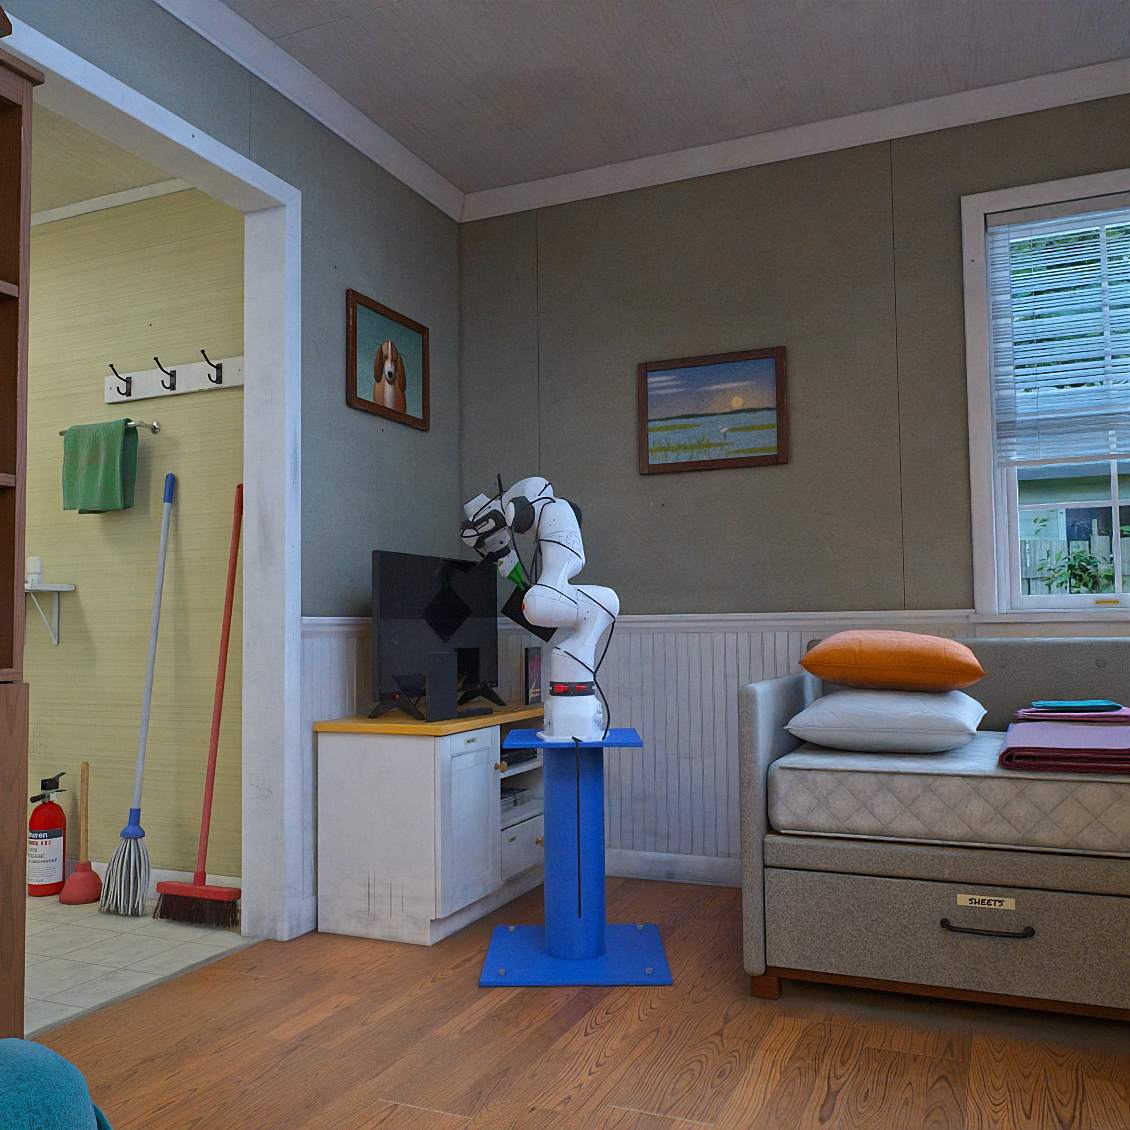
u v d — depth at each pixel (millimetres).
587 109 3115
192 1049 2038
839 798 2228
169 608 3247
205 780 3157
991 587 2990
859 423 3174
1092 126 2948
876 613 3107
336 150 3096
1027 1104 1762
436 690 2817
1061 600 2977
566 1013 2204
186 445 3250
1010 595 3032
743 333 3335
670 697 3373
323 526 2976
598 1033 2093
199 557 3207
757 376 3299
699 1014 2189
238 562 3144
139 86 2387
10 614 1680
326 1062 1969
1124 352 2905
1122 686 2766
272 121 2825
